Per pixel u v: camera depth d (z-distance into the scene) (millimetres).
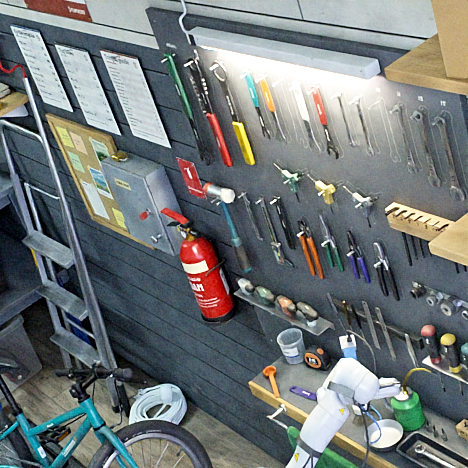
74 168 3899
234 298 3433
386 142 2288
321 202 2638
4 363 3744
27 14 3476
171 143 3169
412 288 2531
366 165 2395
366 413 2657
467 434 2640
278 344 3321
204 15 2623
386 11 2086
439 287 2439
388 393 2558
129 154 3440
